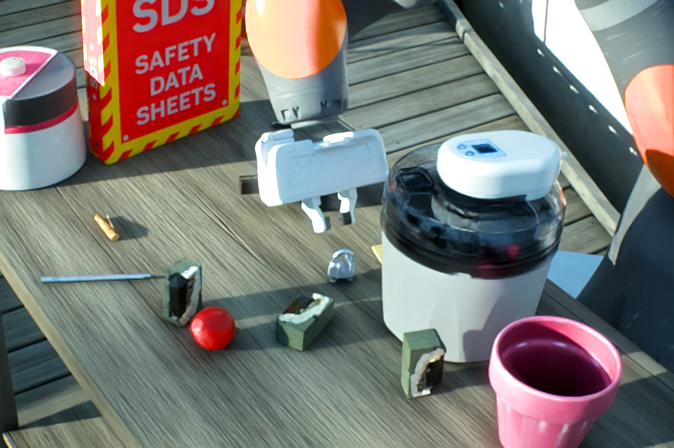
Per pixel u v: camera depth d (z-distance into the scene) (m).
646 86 1.395
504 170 1.229
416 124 3.609
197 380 1.281
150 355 1.312
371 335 1.369
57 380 2.497
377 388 1.289
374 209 1.605
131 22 1.565
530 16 4.386
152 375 1.283
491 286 1.246
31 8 4.228
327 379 1.297
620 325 1.593
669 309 1.554
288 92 1.388
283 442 1.206
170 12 1.607
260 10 1.369
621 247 1.579
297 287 1.441
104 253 1.476
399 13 4.367
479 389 1.297
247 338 1.349
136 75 1.618
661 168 1.413
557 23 4.140
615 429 1.250
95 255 1.471
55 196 1.584
